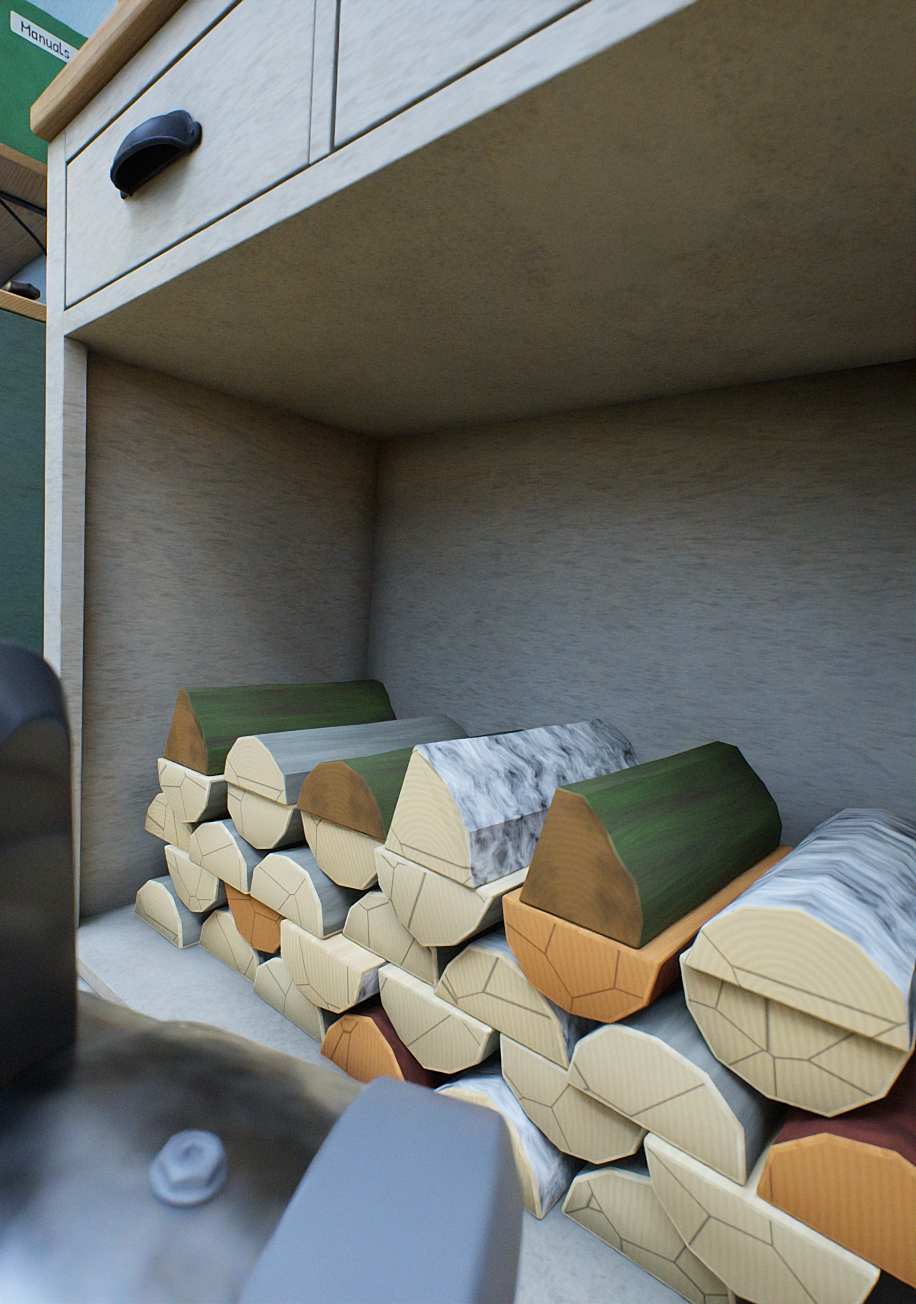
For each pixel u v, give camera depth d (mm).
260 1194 133
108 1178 130
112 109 546
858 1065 298
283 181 408
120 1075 156
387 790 505
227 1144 143
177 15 476
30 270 1826
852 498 576
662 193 355
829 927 299
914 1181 274
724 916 326
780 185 342
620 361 592
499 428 816
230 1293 116
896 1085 326
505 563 816
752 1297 315
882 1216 282
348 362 643
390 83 345
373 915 509
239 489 801
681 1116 340
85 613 690
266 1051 194
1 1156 131
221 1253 121
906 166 321
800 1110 333
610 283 454
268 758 565
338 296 503
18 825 136
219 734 637
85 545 683
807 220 369
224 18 440
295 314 541
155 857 777
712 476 652
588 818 369
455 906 429
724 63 270
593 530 737
